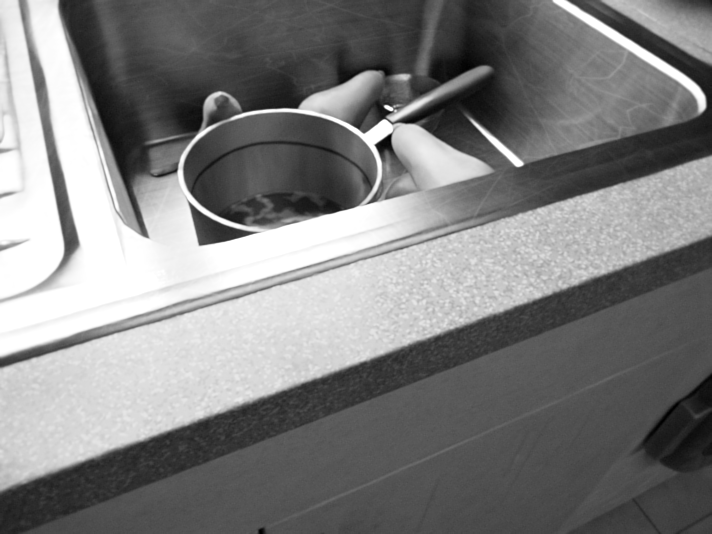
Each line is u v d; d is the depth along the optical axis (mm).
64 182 347
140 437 242
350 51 698
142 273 301
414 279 311
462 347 306
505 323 308
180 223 578
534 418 507
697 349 580
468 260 323
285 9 633
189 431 250
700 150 403
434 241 332
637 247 338
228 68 648
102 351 270
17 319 277
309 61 684
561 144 613
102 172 354
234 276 300
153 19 583
